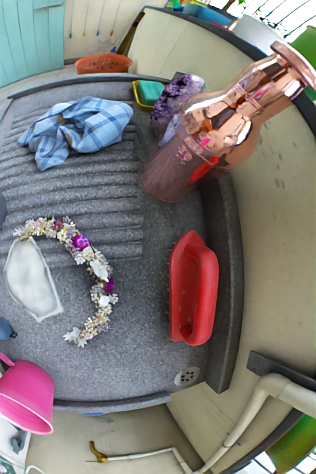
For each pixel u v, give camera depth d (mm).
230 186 223
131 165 245
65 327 209
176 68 252
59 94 202
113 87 237
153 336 245
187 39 138
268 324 171
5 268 186
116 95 239
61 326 207
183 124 101
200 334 176
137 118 250
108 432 435
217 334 247
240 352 219
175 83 147
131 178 244
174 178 165
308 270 116
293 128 91
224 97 68
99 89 228
